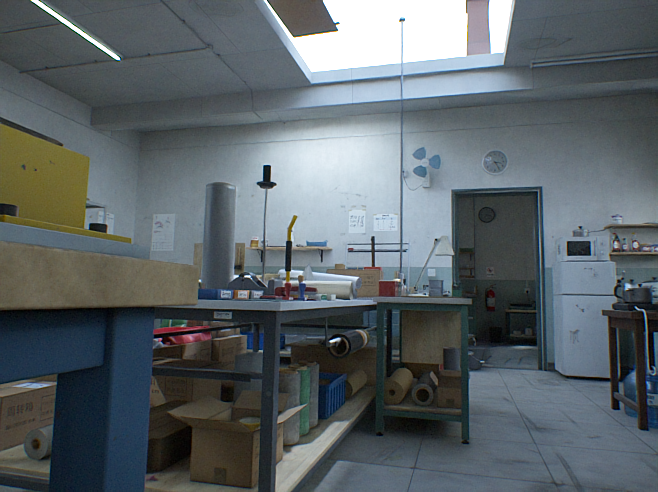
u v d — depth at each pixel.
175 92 5.698
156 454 1.703
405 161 6.085
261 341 5.487
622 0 3.769
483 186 5.805
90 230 0.257
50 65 5.069
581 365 4.826
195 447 1.623
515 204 9.309
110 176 6.538
